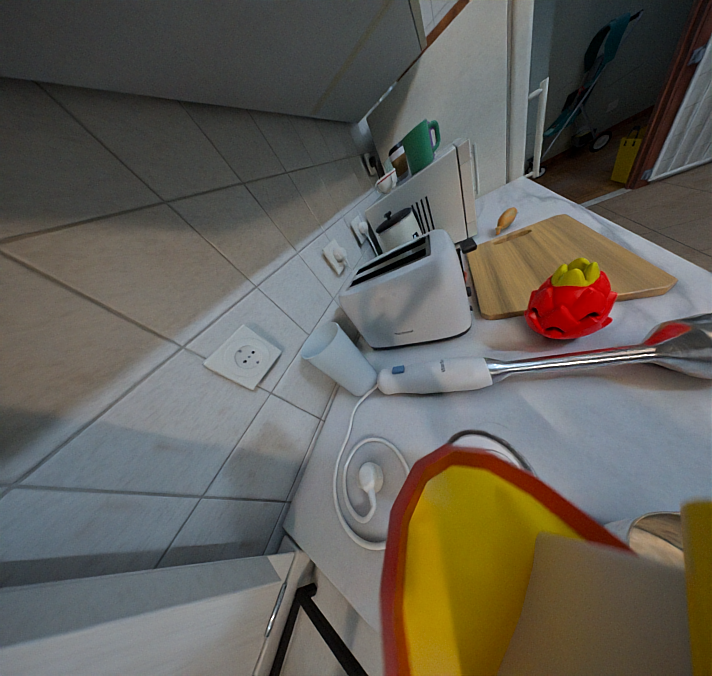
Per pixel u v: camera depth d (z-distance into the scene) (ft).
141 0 0.516
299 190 1.412
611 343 0.723
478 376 0.777
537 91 1.987
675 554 0.407
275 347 1.007
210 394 0.785
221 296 0.870
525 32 1.716
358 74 1.512
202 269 0.821
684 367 0.525
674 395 0.557
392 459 0.860
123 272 0.629
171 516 0.647
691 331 0.506
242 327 0.876
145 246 0.681
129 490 0.582
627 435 0.553
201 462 0.732
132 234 0.658
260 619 0.662
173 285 0.732
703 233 3.179
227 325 0.875
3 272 0.465
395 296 0.984
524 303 1.003
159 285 0.699
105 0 0.479
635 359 0.578
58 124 0.561
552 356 0.697
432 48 1.926
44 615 0.340
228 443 0.816
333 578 0.684
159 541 0.618
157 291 0.692
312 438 1.210
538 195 1.816
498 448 0.367
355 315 1.208
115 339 0.597
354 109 2.027
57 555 0.475
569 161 7.646
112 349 0.589
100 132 0.628
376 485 0.776
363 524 0.748
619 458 0.533
